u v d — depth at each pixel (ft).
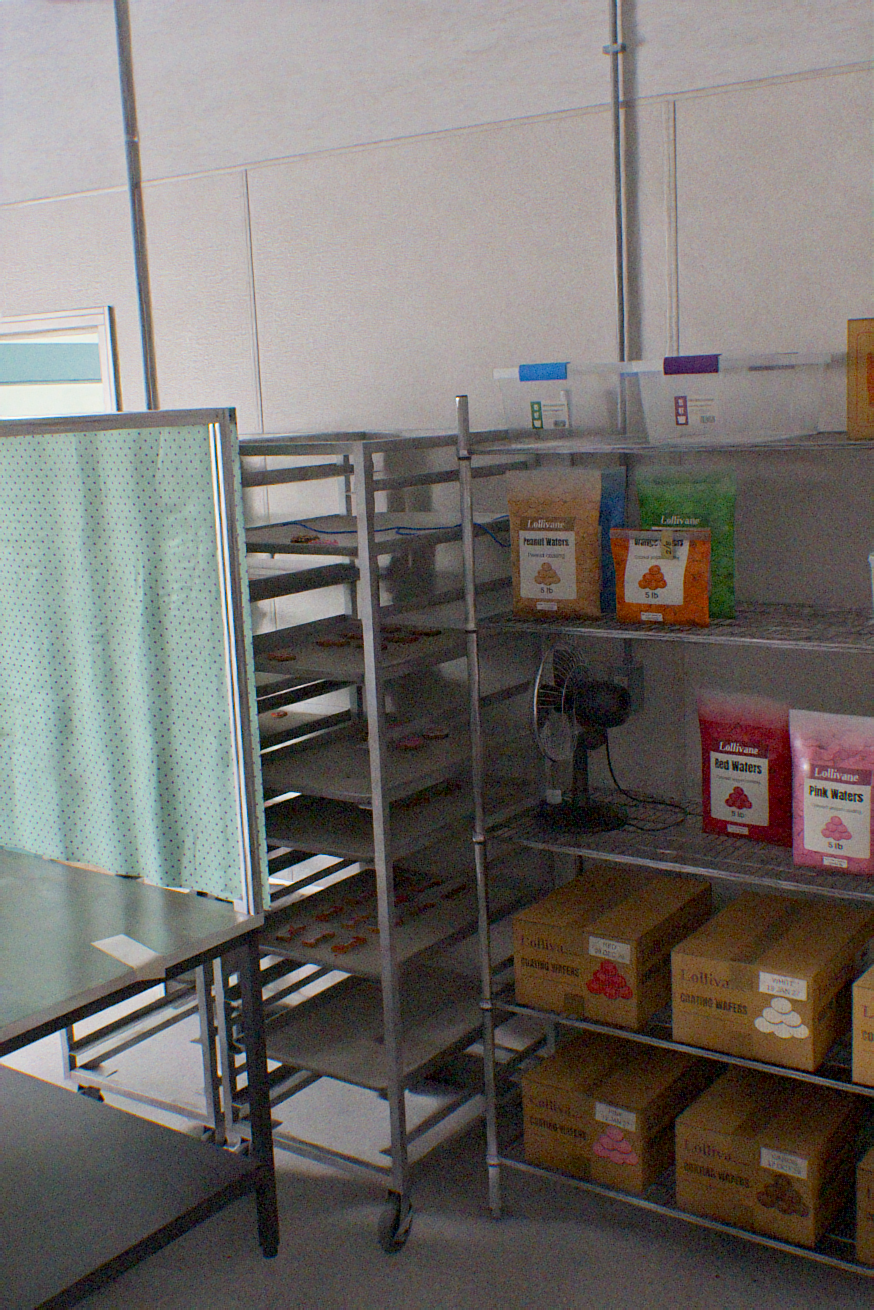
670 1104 10.523
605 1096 10.347
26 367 16.872
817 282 9.994
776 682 10.658
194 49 12.732
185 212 13.106
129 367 13.826
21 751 11.656
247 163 12.609
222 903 10.388
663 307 10.663
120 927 10.007
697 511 9.710
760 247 10.178
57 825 11.494
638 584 9.594
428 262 11.741
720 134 10.204
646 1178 10.282
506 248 11.317
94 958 9.470
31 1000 8.847
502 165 11.214
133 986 9.314
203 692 10.258
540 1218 10.910
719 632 9.420
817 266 9.976
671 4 10.245
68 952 9.595
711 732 9.960
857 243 9.798
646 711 11.307
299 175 12.321
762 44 9.932
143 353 13.600
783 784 9.696
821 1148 9.561
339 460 12.270
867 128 9.635
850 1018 9.912
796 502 10.342
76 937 9.858
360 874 12.339
